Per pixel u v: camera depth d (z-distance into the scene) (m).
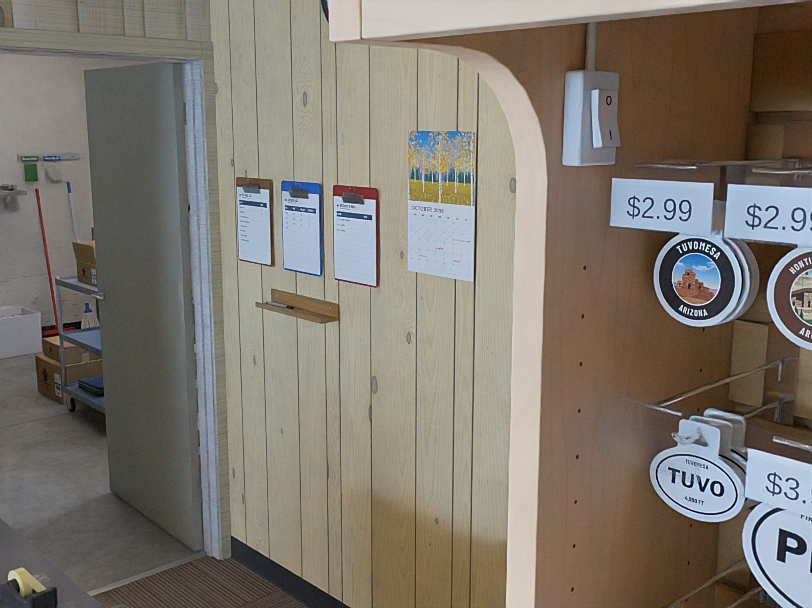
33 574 2.097
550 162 0.557
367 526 3.233
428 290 2.849
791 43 0.676
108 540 4.131
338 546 3.379
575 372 0.605
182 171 3.713
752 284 0.600
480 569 2.836
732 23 0.674
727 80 0.681
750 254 0.600
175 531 4.132
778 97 0.688
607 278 0.614
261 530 3.766
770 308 0.575
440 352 2.845
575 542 0.633
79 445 5.339
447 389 2.843
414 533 3.049
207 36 3.567
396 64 2.827
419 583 3.062
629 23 0.591
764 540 0.599
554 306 0.580
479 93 2.593
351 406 3.214
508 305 2.613
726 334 0.735
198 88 3.586
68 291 8.077
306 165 3.229
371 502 3.204
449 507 2.905
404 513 3.073
